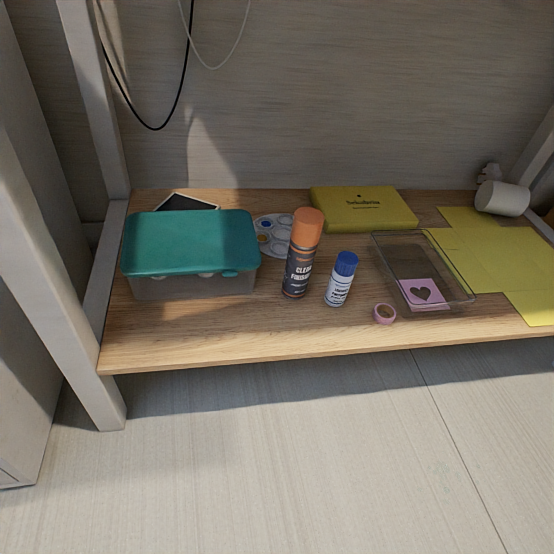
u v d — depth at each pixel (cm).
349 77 89.2
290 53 83.2
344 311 72.8
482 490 75.2
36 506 65.3
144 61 79.7
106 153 82.0
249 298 72.5
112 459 71.9
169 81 83.4
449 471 77.2
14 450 59.3
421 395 89.2
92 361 57.3
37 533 62.6
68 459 71.1
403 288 78.6
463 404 88.6
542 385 95.0
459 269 85.4
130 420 77.6
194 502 68.3
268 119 93.6
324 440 79.0
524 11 84.5
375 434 81.1
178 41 78.0
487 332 72.9
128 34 75.6
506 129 107.1
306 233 60.9
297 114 93.9
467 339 71.4
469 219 101.2
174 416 79.2
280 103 91.1
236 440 77.1
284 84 88.0
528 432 85.3
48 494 66.7
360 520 69.1
